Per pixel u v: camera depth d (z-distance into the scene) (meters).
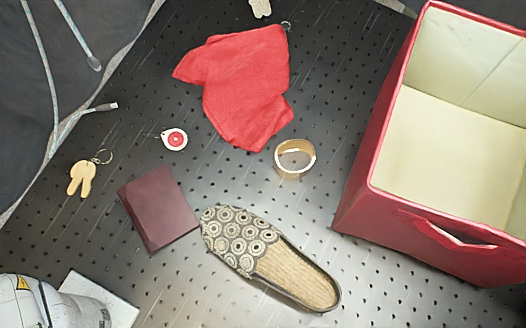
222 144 0.898
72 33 0.782
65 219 0.851
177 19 0.979
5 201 0.832
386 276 0.829
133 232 0.846
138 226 0.832
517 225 0.783
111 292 0.824
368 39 0.972
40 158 0.871
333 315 0.808
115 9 0.858
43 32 0.713
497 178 0.840
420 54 0.775
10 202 0.846
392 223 0.687
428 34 0.726
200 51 0.930
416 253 0.804
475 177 0.842
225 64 0.945
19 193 0.853
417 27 0.653
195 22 0.978
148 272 0.826
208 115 0.911
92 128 0.905
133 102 0.922
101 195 0.866
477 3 0.884
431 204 0.843
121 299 0.802
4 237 0.840
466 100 0.838
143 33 0.968
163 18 0.980
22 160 0.818
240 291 0.818
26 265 0.826
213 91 0.913
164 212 0.839
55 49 0.757
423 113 0.859
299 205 0.865
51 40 0.738
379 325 0.804
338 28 0.985
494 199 0.835
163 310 0.807
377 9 1.001
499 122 0.855
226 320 0.815
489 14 0.907
